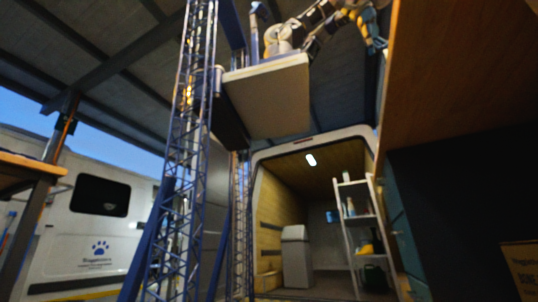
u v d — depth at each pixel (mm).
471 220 659
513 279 578
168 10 2195
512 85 516
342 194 2815
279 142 4827
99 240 2934
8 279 742
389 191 942
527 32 385
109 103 3474
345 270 5036
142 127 4083
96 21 2283
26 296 2226
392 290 2498
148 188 3854
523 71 474
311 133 4502
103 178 3202
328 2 857
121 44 2530
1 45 2493
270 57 765
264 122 1011
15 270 762
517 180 640
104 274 2906
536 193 611
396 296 2179
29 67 2743
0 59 2538
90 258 2804
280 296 2261
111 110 3603
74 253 2665
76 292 2605
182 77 2997
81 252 2730
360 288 2661
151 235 560
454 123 667
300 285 2699
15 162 796
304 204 5807
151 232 561
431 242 684
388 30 2122
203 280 1887
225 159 2623
